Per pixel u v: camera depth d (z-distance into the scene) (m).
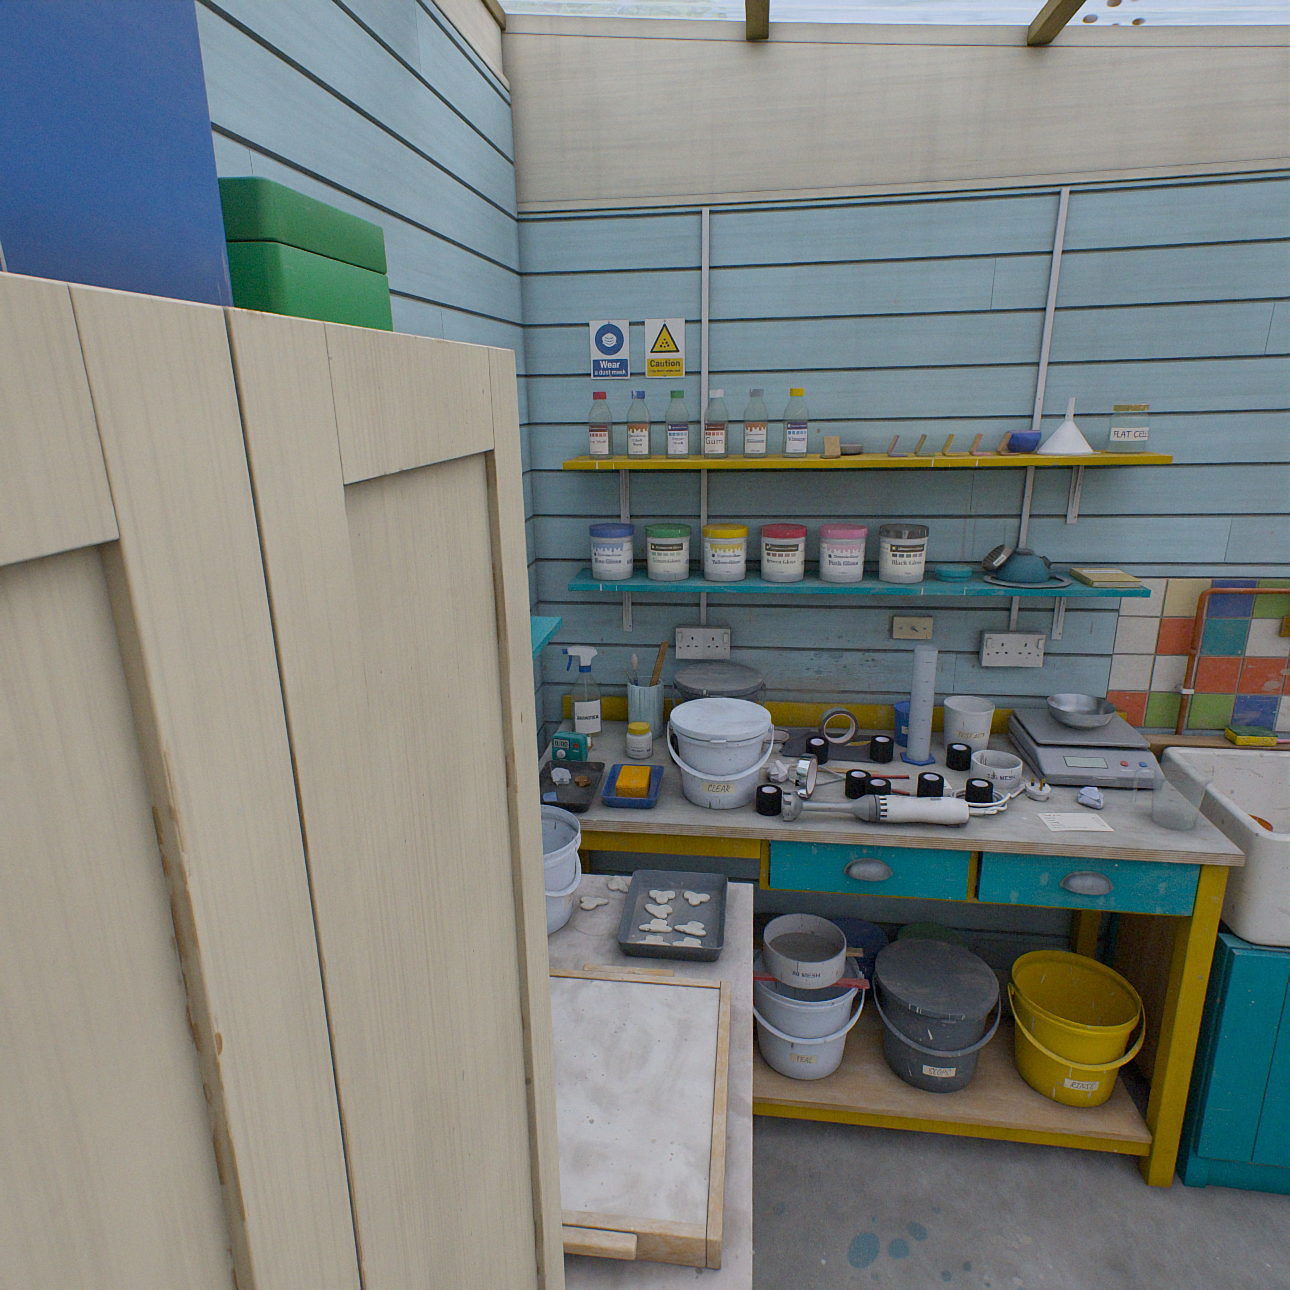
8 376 0.218
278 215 0.485
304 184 1.130
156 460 0.270
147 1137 0.287
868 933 2.421
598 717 2.320
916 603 2.254
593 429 2.097
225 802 0.309
